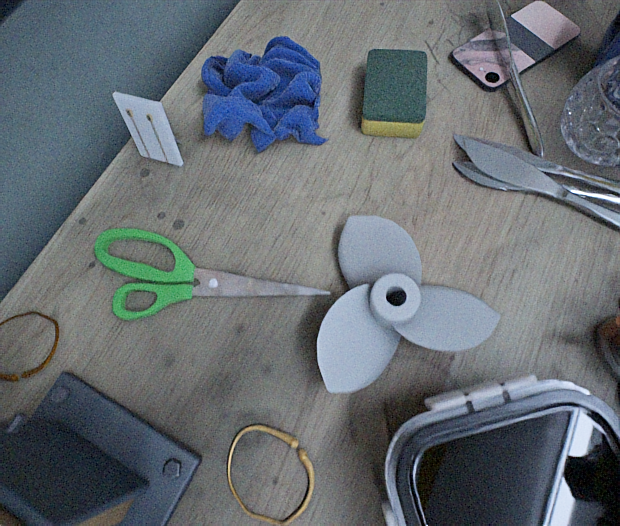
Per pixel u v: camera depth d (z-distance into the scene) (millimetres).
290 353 338
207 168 414
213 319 354
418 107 385
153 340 351
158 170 418
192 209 397
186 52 481
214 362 339
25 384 344
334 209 386
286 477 303
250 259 373
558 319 332
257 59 441
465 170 386
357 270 343
